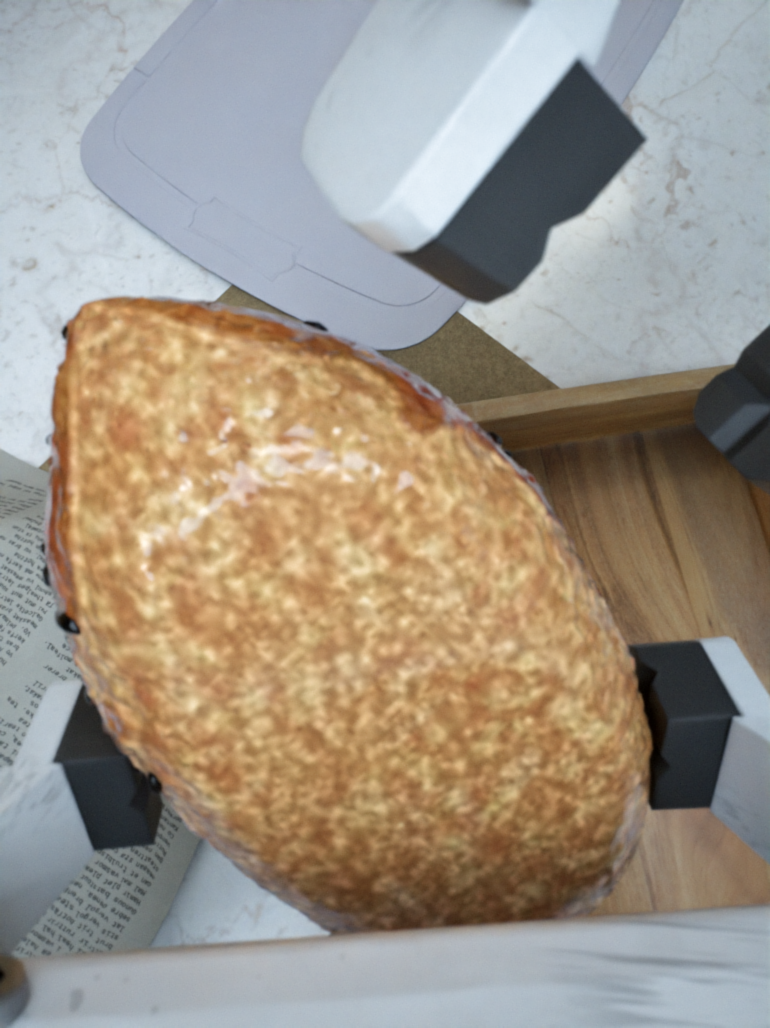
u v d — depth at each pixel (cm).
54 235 44.0
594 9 5.0
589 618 9.7
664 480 39.1
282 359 8.4
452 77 5.3
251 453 8.1
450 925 10.2
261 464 8.1
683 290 43.8
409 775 9.4
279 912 34.4
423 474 8.5
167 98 46.4
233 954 7.2
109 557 8.3
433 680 9.1
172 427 8.2
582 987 6.7
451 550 8.6
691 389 36.0
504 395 41.4
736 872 33.9
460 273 6.3
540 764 9.7
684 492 38.9
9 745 30.1
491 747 9.5
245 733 8.9
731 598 37.4
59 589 8.8
